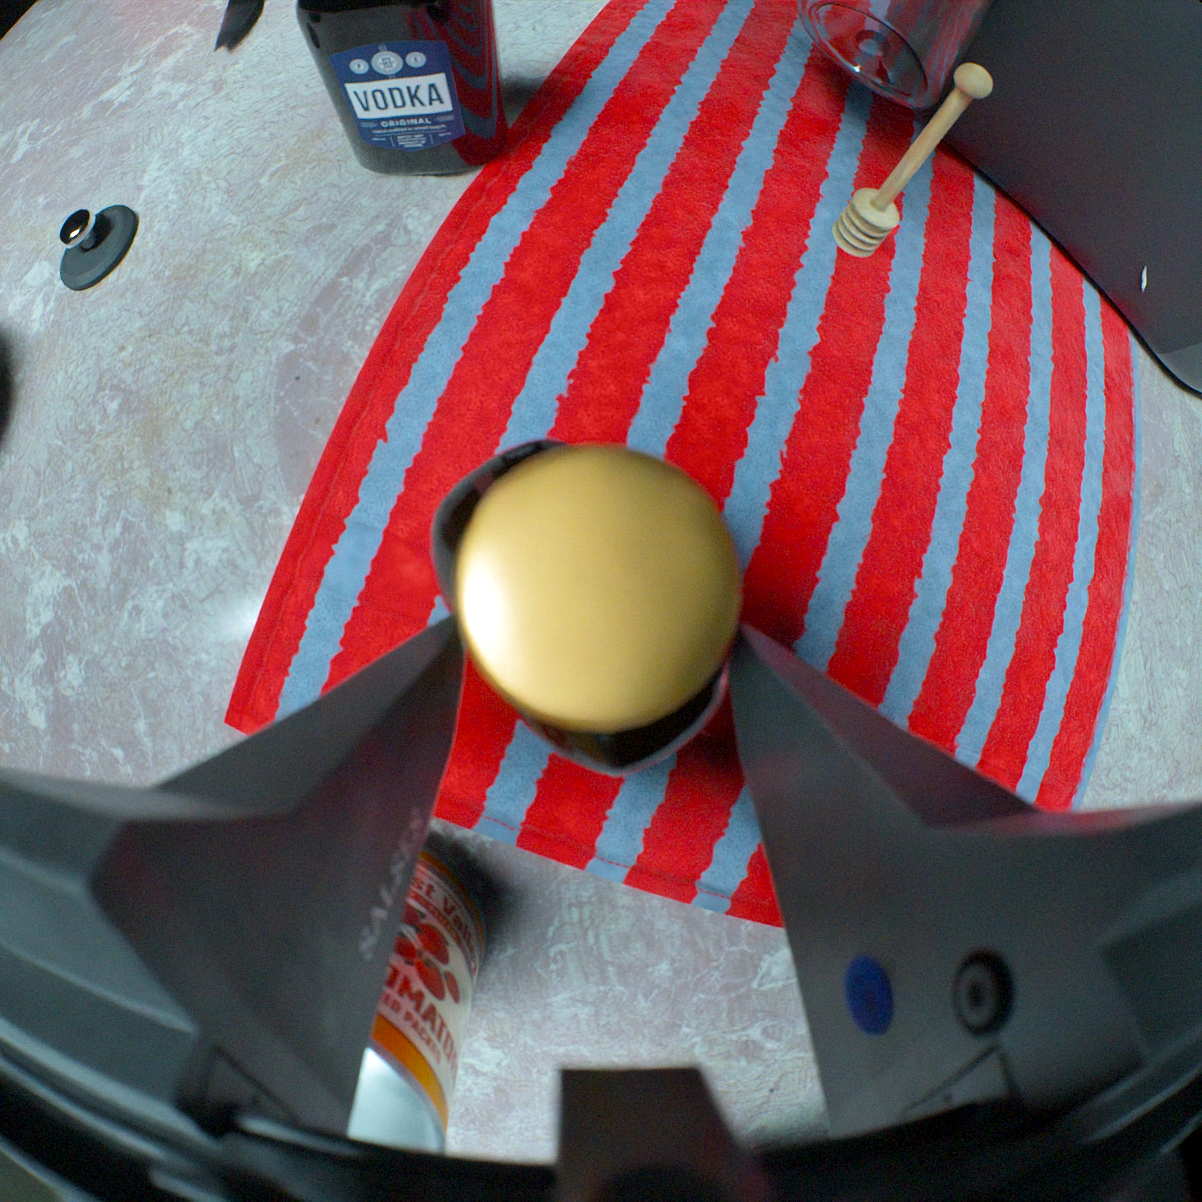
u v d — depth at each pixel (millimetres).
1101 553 225
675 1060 202
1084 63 124
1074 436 228
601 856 203
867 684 213
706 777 207
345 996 59
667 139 221
